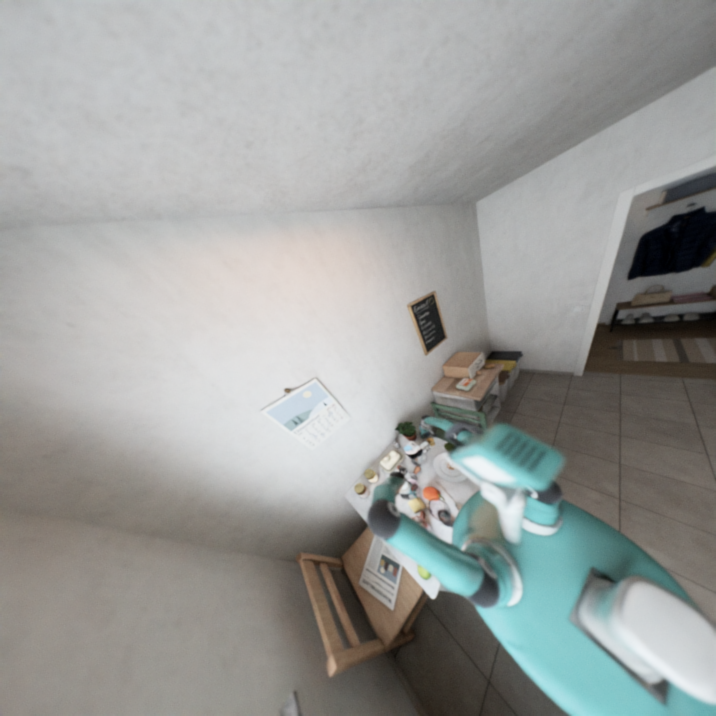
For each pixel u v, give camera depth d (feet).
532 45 1.382
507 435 0.861
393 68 1.187
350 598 3.555
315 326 2.794
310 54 0.977
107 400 1.648
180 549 2.085
